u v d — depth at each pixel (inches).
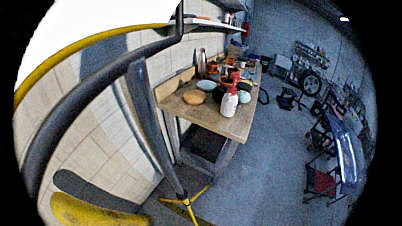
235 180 46.55
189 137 57.93
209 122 23.01
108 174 20.07
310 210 25.22
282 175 45.05
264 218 31.39
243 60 44.10
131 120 22.94
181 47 27.46
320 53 72.32
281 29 97.32
